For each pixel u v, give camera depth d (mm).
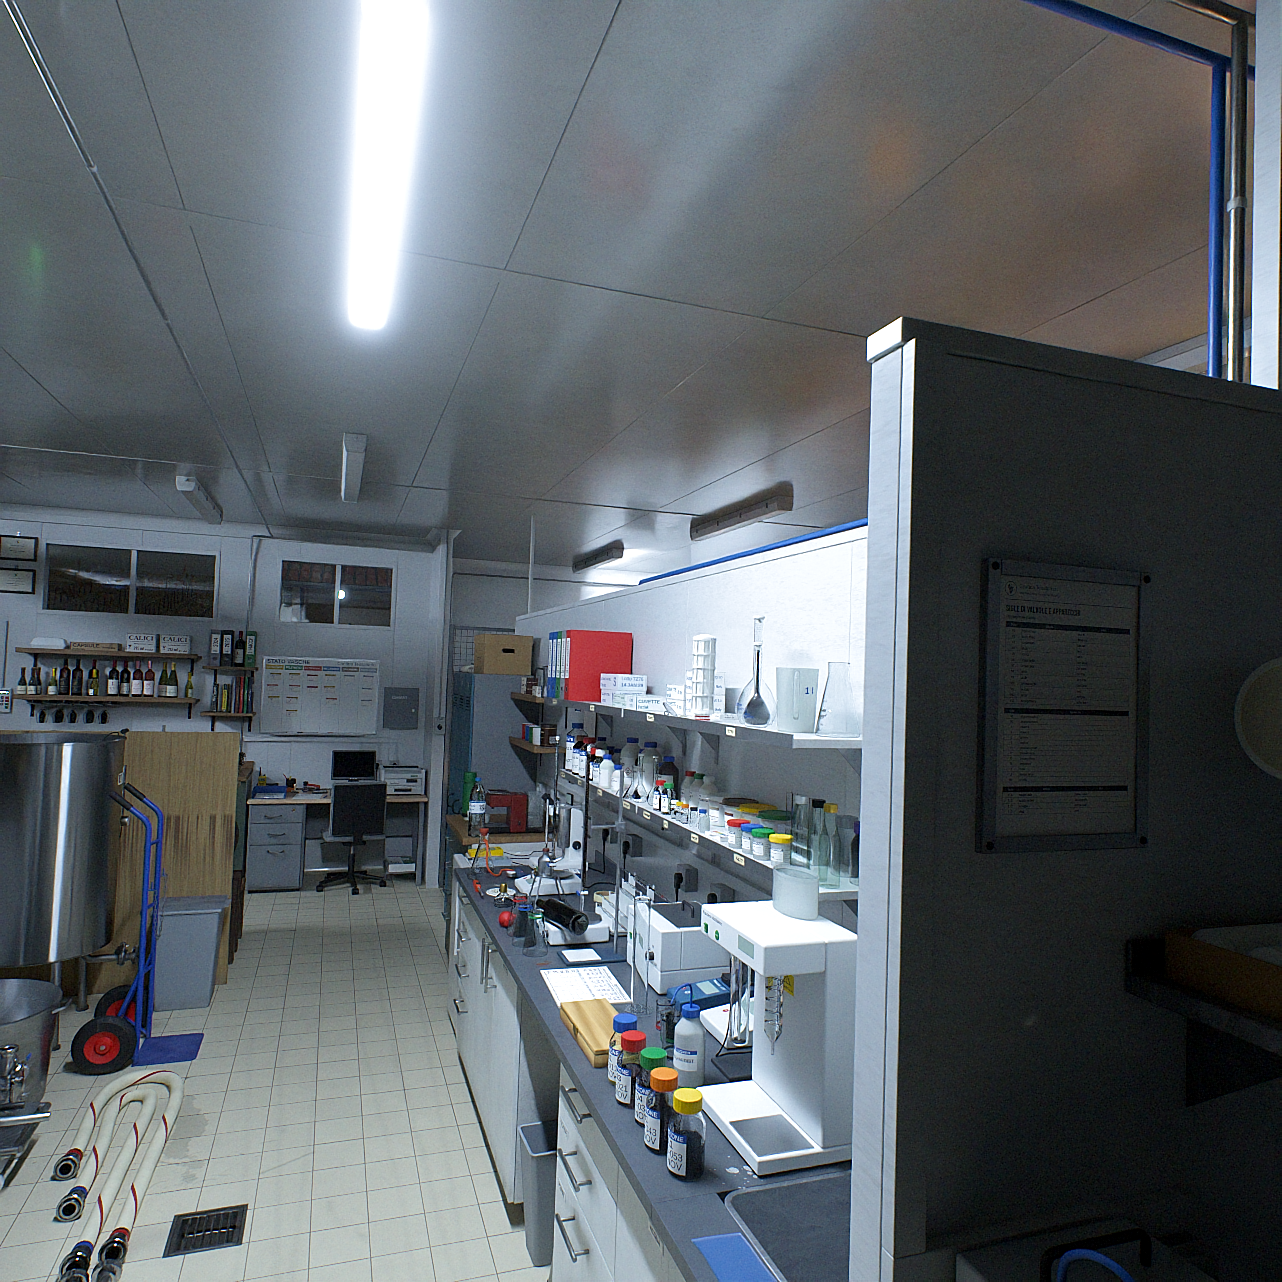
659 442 4395
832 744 1967
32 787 4014
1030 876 995
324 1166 3195
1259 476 1129
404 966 5349
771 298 2691
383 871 7779
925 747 927
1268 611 1129
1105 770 1024
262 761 7503
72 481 5919
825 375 3351
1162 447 1076
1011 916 985
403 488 5730
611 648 3895
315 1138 3381
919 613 928
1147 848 1053
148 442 4771
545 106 1817
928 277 2517
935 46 1609
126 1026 3864
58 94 1673
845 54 1637
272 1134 3400
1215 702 1095
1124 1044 1034
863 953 973
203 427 4422
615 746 4123
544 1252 2697
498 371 3435
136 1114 3515
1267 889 1117
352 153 2008
